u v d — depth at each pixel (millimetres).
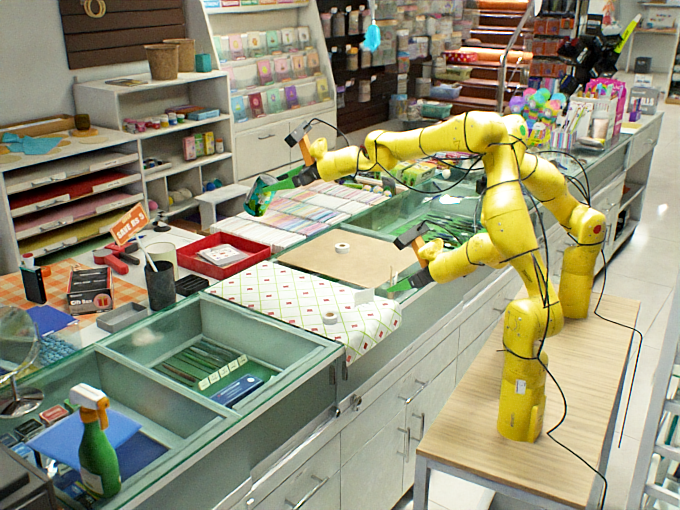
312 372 1656
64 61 3814
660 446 1263
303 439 1735
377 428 2037
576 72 4305
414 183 3062
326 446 1805
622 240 4452
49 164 3501
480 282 2510
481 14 7612
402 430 2151
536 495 1345
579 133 3754
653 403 1236
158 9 4244
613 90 3891
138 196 3714
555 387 1659
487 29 7399
